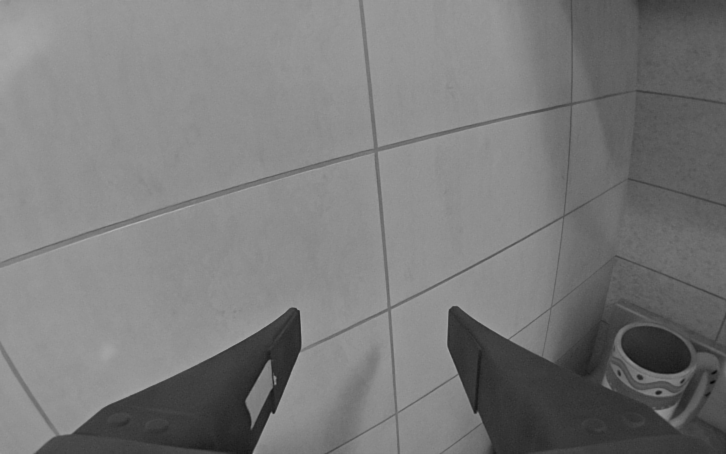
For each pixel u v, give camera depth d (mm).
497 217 283
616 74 331
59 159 134
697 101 310
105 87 136
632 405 68
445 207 251
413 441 319
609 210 396
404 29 197
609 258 435
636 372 286
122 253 158
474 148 250
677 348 309
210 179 170
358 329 242
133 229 158
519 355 104
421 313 269
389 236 233
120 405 76
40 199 134
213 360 106
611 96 334
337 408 255
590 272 412
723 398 327
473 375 120
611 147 360
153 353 177
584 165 336
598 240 400
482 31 225
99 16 126
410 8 195
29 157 127
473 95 236
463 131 240
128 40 135
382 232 229
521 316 348
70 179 138
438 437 339
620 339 322
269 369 119
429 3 200
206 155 166
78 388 161
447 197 249
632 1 319
